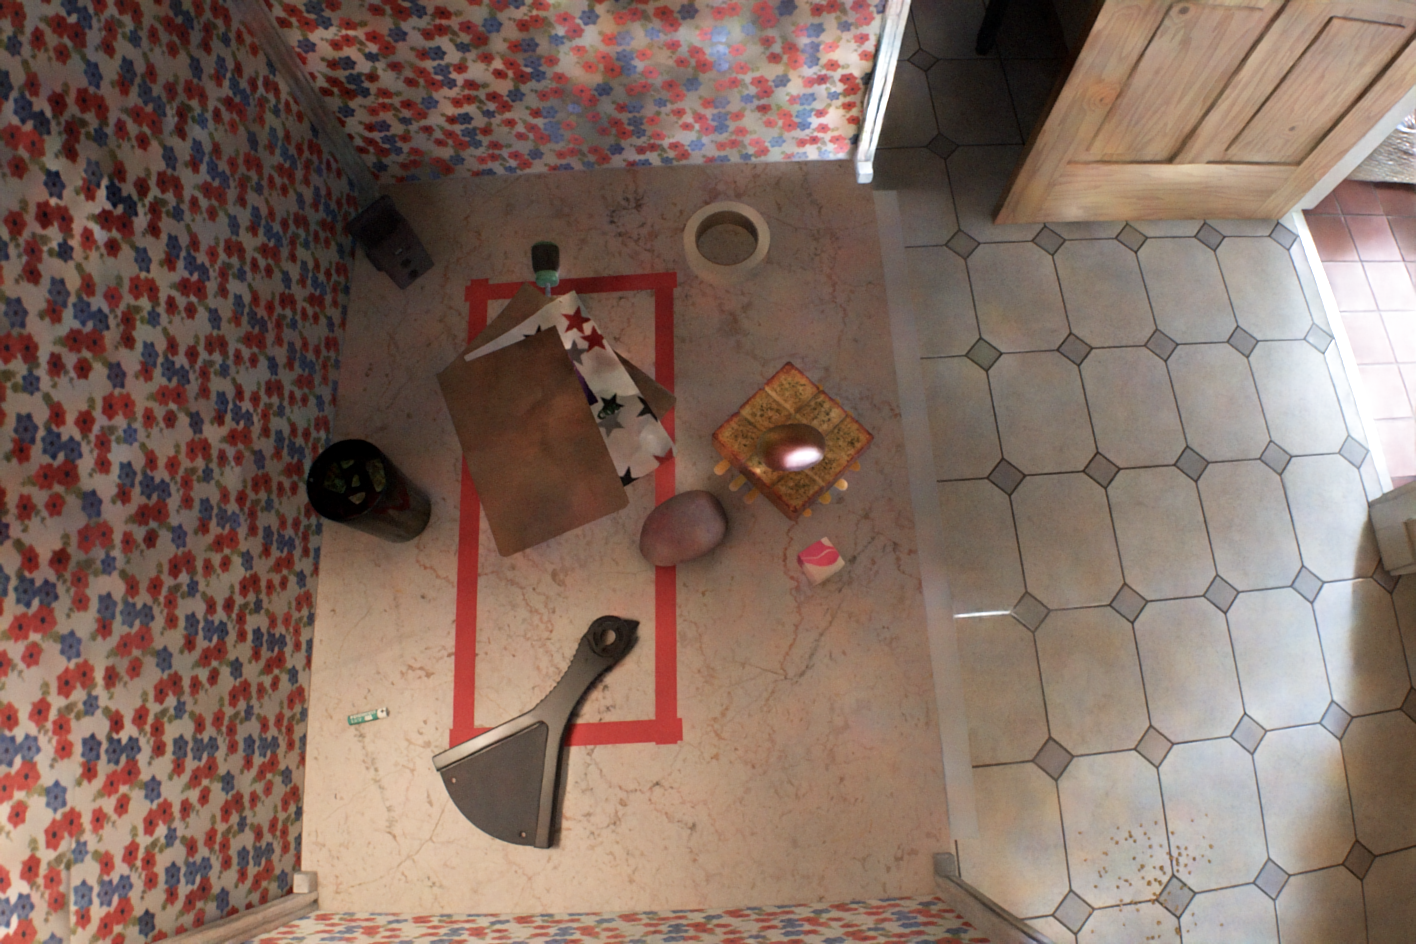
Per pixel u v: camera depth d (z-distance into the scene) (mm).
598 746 784
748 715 792
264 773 703
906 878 744
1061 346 1885
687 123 918
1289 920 1490
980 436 1816
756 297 933
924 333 1896
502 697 799
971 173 2034
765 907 730
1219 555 1726
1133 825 1560
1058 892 1525
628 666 807
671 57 819
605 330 922
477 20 754
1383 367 1864
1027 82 2129
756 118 915
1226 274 1943
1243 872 1524
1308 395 1841
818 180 981
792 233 958
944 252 1963
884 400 892
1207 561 1722
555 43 791
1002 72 2139
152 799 546
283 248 785
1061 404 1838
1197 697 1634
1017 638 1679
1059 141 1674
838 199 973
